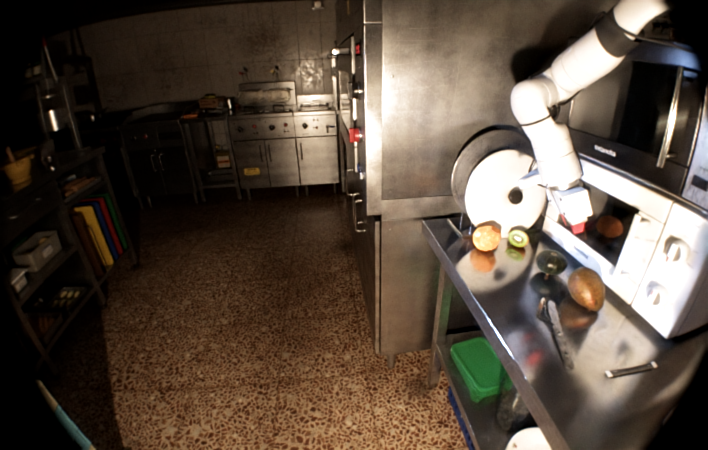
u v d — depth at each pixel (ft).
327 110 9.698
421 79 2.929
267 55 11.021
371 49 2.762
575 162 1.862
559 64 1.581
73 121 5.633
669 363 1.622
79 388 4.218
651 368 1.619
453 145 3.251
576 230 1.963
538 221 3.349
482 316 2.181
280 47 10.967
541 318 2.077
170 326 5.570
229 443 3.726
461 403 3.265
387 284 3.918
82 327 5.417
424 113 3.071
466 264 2.676
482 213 2.945
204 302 6.185
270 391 4.442
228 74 11.102
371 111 2.997
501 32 2.826
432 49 2.825
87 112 10.825
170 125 9.297
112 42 9.985
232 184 10.455
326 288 6.546
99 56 10.093
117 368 4.659
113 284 6.653
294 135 9.960
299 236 8.525
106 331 5.374
